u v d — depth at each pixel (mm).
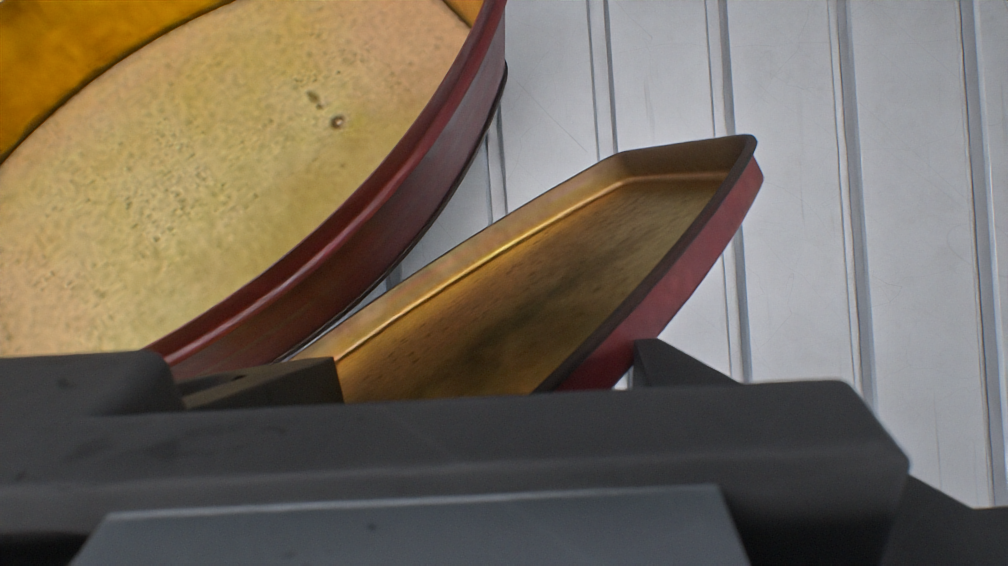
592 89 308
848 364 297
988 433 302
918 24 293
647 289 98
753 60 300
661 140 305
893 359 294
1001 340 290
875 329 295
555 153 310
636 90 306
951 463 292
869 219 295
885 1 294
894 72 294
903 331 294
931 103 292
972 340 291
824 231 297
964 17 298
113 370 50
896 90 294
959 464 292
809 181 298
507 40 312
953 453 292
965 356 291
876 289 295
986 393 302
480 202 314
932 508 62
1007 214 289
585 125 309
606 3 308
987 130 290
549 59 310
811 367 298
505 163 313
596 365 94
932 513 62
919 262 293
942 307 292
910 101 293
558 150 310
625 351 97
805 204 298
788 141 299
